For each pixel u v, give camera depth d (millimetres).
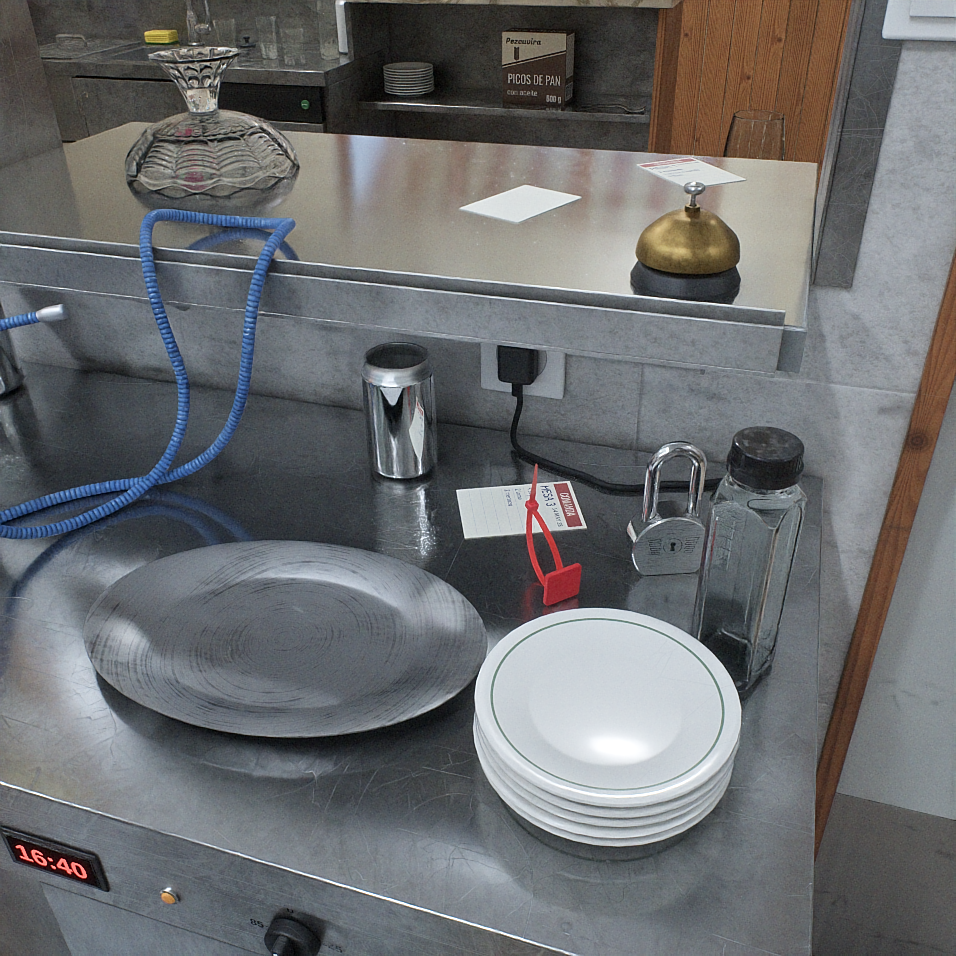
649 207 918
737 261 719
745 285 739
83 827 573
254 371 1012
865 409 820
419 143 1159
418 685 622
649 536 719
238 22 3209
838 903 1277
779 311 664
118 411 987
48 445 929
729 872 518
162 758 593
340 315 768
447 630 667
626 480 857
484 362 905
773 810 552
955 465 904
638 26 2827
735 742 530
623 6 2541
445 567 753
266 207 939
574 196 950
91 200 971
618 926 493
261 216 914
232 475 876
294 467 886
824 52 3907
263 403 997
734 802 557
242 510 827
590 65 2927
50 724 618
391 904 509
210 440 932
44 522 816
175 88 2863
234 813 557
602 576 740
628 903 504
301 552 746
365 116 2991
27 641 687
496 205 929
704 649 593
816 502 822
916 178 713
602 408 902
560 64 2755
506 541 781
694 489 709
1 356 998
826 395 825
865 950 1310
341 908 527
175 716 598
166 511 827
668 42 2637
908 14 653
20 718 623
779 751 589
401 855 531
